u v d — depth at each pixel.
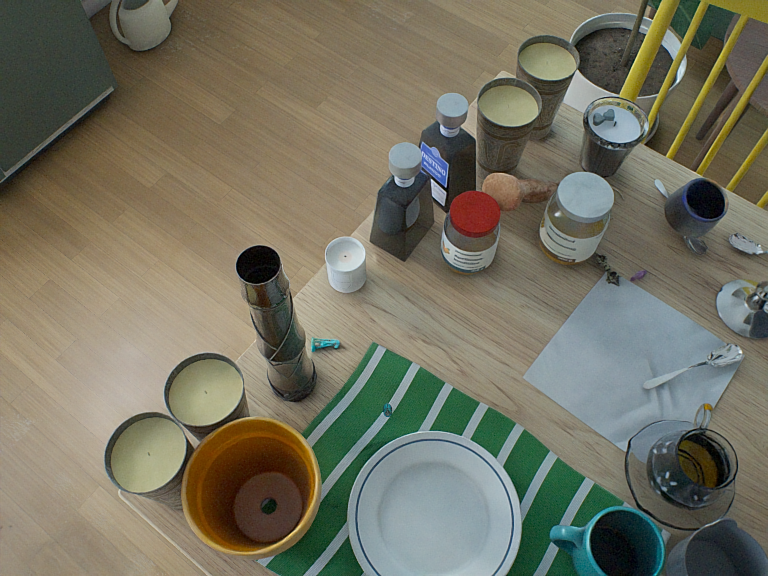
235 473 0.840
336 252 0.964
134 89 2.161
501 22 2.284
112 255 1.894
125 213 1.955
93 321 1.806
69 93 1.956
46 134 1.968
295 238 1.916
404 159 0.877
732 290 0.986
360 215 1.948
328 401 0.923
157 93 2.153
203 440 0.766
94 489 1.613
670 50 1.935
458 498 0.858
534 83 1.002
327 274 0.990
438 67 2.196
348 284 0.974
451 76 2.179
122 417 1.690
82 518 1.584
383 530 0.841
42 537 1.565
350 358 0.951
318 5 2.323
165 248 1.903
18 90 1.817
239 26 2.281
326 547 0.839
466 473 0.867
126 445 0.769
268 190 1.988
